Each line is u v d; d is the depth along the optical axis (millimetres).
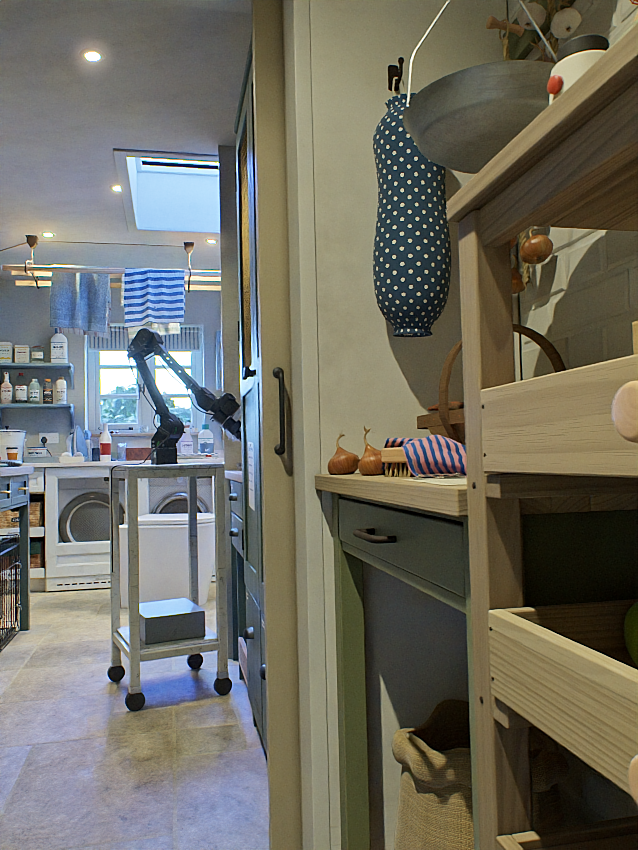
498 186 566
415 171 1223
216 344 5706
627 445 409
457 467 921
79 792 1913
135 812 1796
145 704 2593
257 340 1947
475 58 1403
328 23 1342
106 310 4500
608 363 425
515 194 552
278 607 1419
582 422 453
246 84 2136
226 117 3005
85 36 2410
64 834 1698
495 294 615
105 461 4983
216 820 1746
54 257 4981
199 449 5652
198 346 5905
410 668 1312
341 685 1228
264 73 1468
